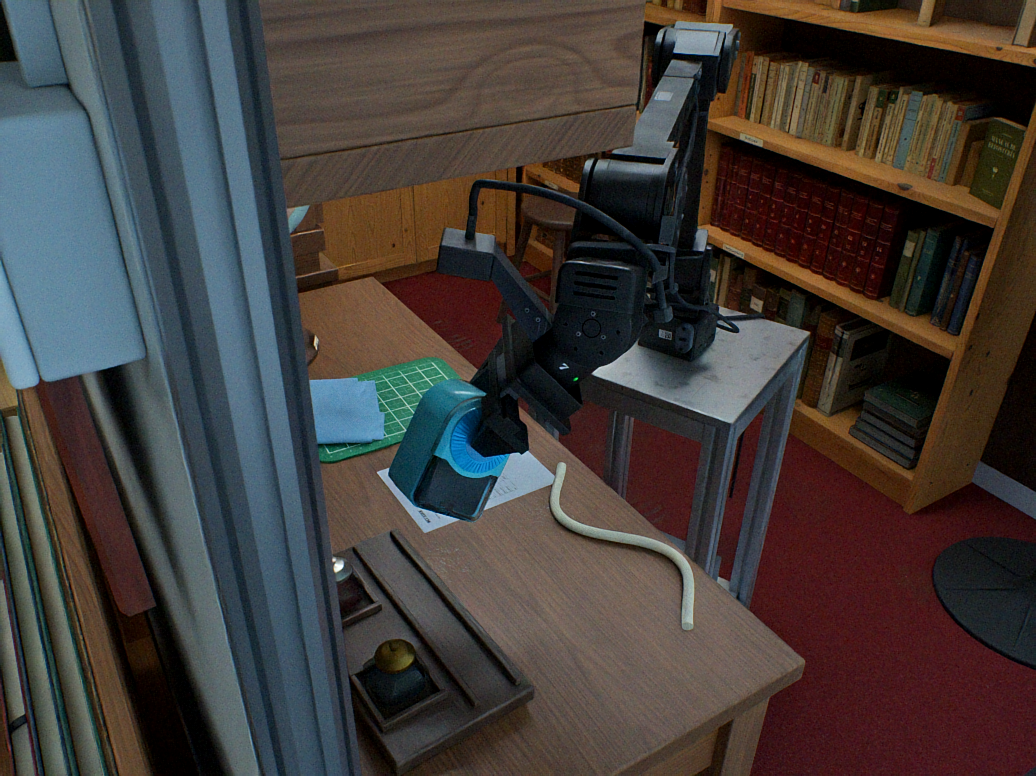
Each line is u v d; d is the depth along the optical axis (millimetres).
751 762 883
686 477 2328
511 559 907
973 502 2250
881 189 2190
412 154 360
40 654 810
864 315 2160
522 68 368
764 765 1597
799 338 1440
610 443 1780
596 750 716
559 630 825
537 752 713
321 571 317
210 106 219
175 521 400
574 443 2455
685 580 870
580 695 762
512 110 375
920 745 1637
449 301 3215
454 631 791
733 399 1278
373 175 355
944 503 2246
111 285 282
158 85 207
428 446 710
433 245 3340
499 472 730
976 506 2237
